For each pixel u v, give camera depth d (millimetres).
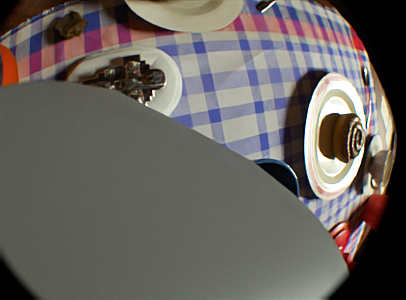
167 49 184
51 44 159
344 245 252
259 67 203
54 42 160
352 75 241
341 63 232
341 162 241
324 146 227
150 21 161
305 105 220
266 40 201
